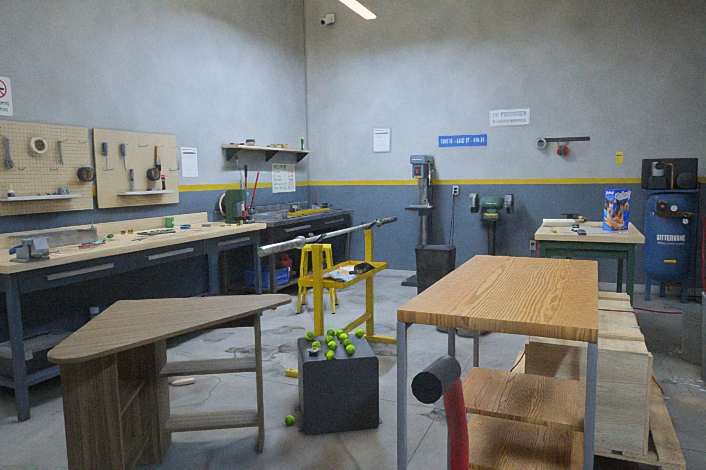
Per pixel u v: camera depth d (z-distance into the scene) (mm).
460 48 6282
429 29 6403
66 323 3908
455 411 624
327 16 6873
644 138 5627
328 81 7008
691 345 3672
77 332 2051
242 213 5493
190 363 2616
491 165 6292
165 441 2564
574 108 5865
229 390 3327
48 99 3719
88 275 3298
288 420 2823
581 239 3746
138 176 4470
